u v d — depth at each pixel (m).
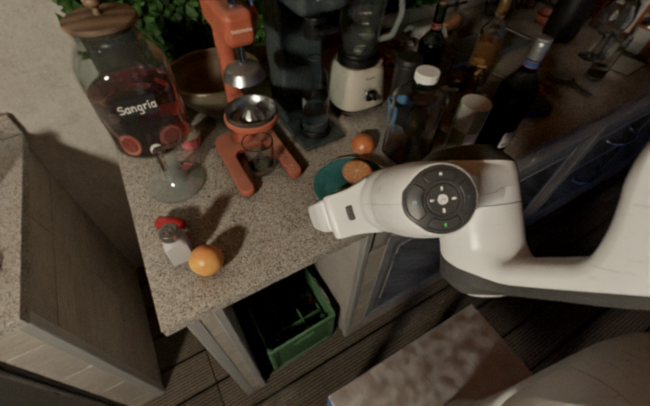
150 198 0.819
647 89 1.147
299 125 0.987
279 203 0.811
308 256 0.715
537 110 1.020
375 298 1.303
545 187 1.454
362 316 1.414
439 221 0.315
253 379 1.241
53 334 0.780
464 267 0.376
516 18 1.530
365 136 0.921
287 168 0.857
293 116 0.986
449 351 0.679
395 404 0.618
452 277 0.389
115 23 0.523
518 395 0.327
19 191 0.872
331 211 0.455
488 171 0.348
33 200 0.958
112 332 1.107
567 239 1.852
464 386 0.638
